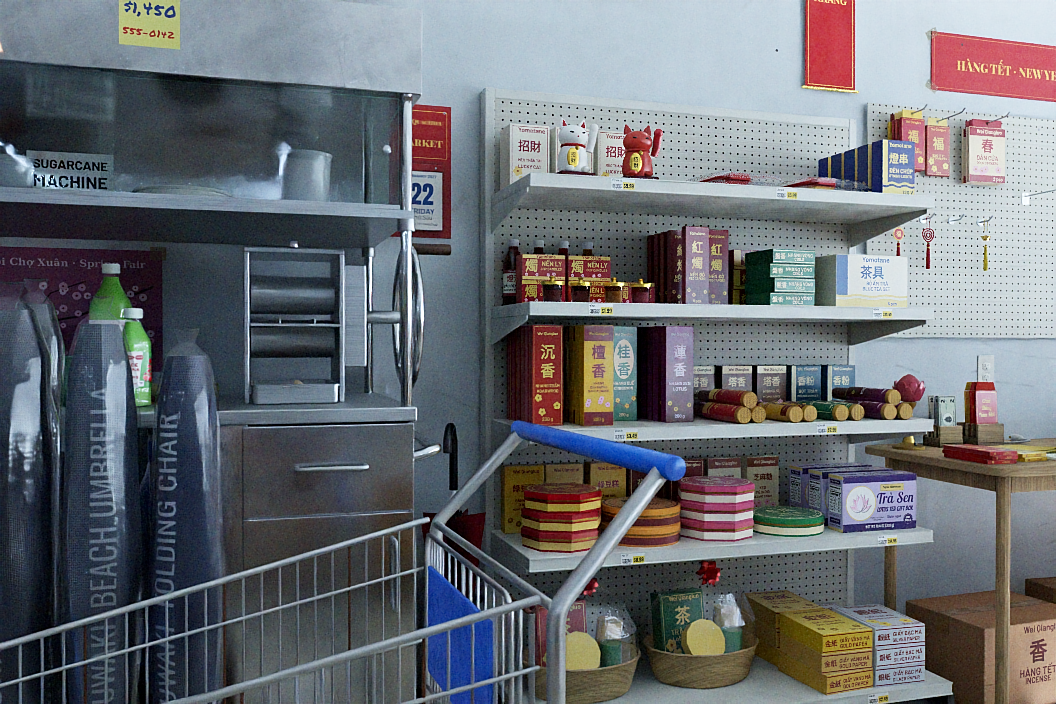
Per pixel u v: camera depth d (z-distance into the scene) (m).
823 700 2.469
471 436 2.715
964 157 3.172
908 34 3.155
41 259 2.371
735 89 2.961
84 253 2.400
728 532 2.513
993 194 3.242
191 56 1.824
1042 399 3.344
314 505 1.906
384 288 2.635
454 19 2.687
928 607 2.911
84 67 1.769
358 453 1.932
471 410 2.714
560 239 2.725
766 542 2.504
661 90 2.884
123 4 1.786
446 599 1.294
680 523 2.523
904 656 2.574
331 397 2.073
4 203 1.765
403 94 1.956
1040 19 3.323
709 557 2.456
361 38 1.921
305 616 1.903
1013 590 3.314
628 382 2.597
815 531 2.592
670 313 2.415
